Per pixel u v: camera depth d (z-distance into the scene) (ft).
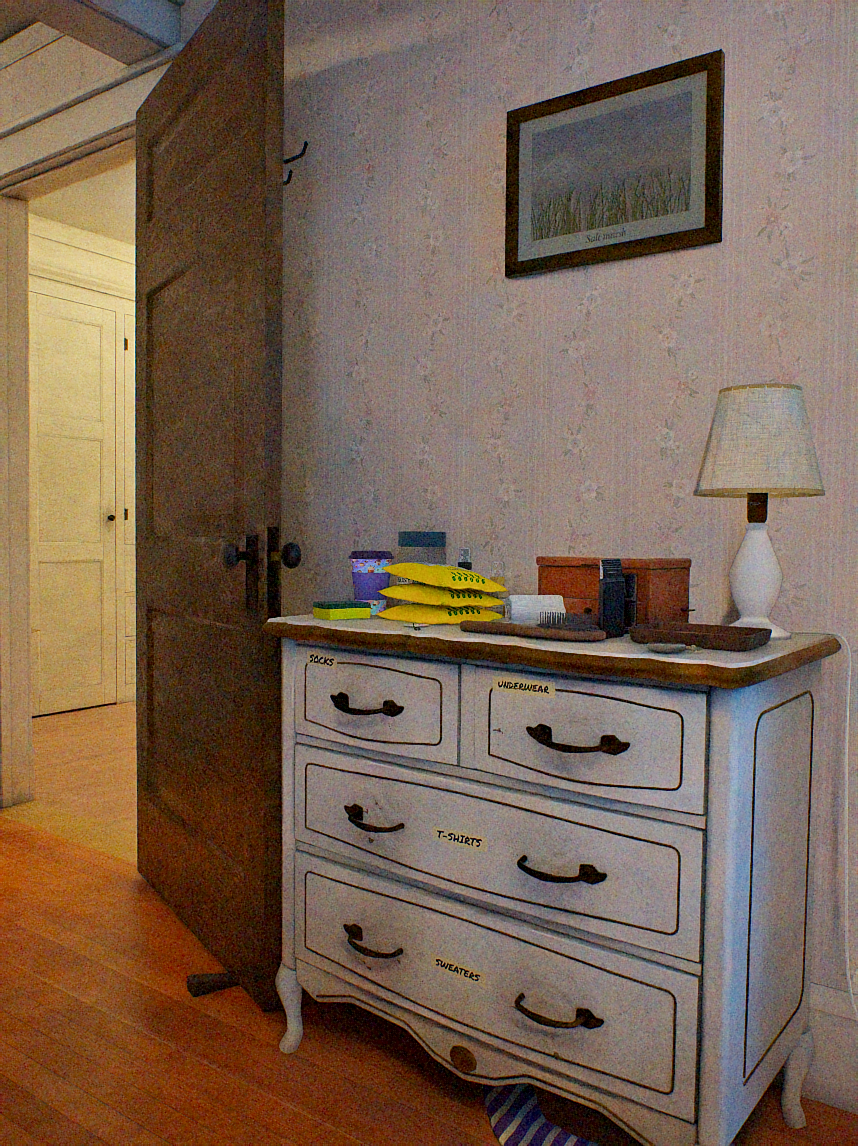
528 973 4.164
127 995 5.876
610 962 3.919
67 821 9.352
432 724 4.495
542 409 5.730
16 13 8.567
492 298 5.916
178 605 6.874
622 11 5.341
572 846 4.011
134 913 7.152
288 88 6.899
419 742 4.540
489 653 4.147
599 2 5.422
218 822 6.260
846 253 4.681
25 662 9.986
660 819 3.819
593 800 3.985
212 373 6.221
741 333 5.004
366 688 4.728
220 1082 4.951
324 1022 5.585
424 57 6.168
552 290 5.664
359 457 6.599
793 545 4.880
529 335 5.767
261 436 5.508
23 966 6.243
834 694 4.781
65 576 14.962
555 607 4.584
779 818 4.109
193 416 6.557
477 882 4.323
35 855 8.399
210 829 6.430
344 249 6.624
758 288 4.944
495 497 5.948
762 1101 4.821
